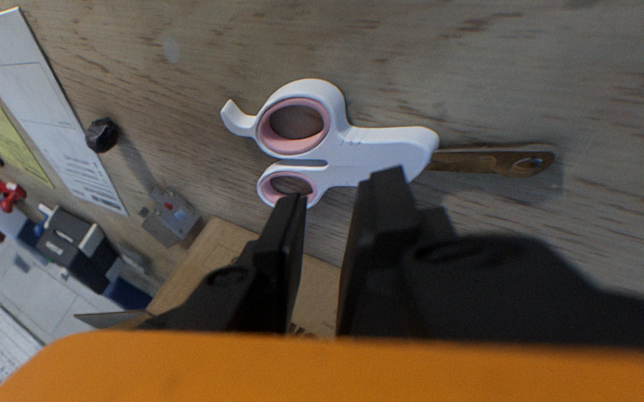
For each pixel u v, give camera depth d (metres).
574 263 0.105
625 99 0.069
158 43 0.132
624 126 0.073
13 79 0.238
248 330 0.058
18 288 1.035
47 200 0.562
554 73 0.072
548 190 0.092
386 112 0.101
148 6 0.121
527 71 0.075
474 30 0.074
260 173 0.161
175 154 0.194
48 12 0.157
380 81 0.095
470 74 0.081
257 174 0.163
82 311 0.904
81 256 0.505
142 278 0.644
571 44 0.067
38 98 0.240
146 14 0.124
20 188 0.605
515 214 0.103
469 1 0.071
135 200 0.300
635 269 0.095
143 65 0.148
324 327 0.187
